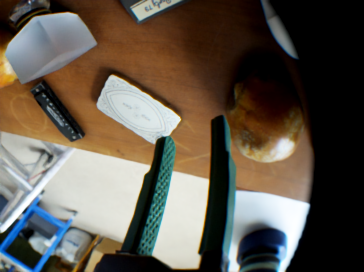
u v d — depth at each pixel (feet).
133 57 0.783
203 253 0.291
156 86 0.809
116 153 1.176
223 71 0.605
